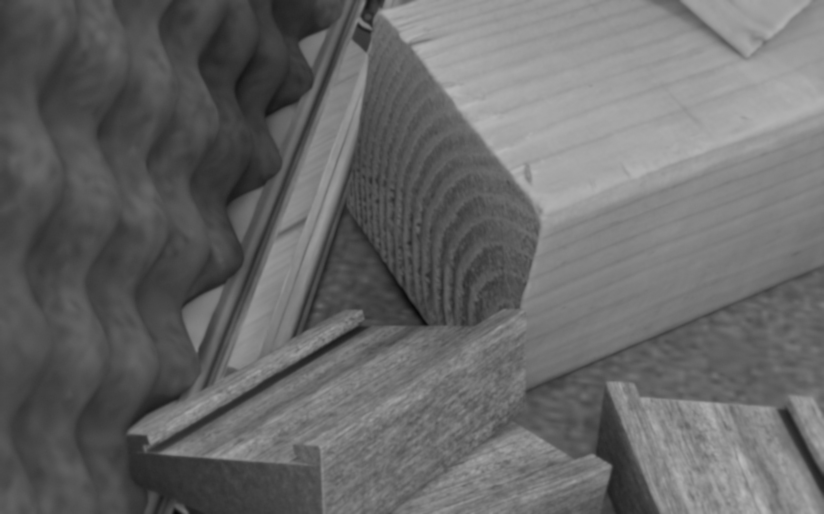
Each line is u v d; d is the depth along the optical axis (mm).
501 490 409
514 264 435
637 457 422
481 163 433
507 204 428
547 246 424
